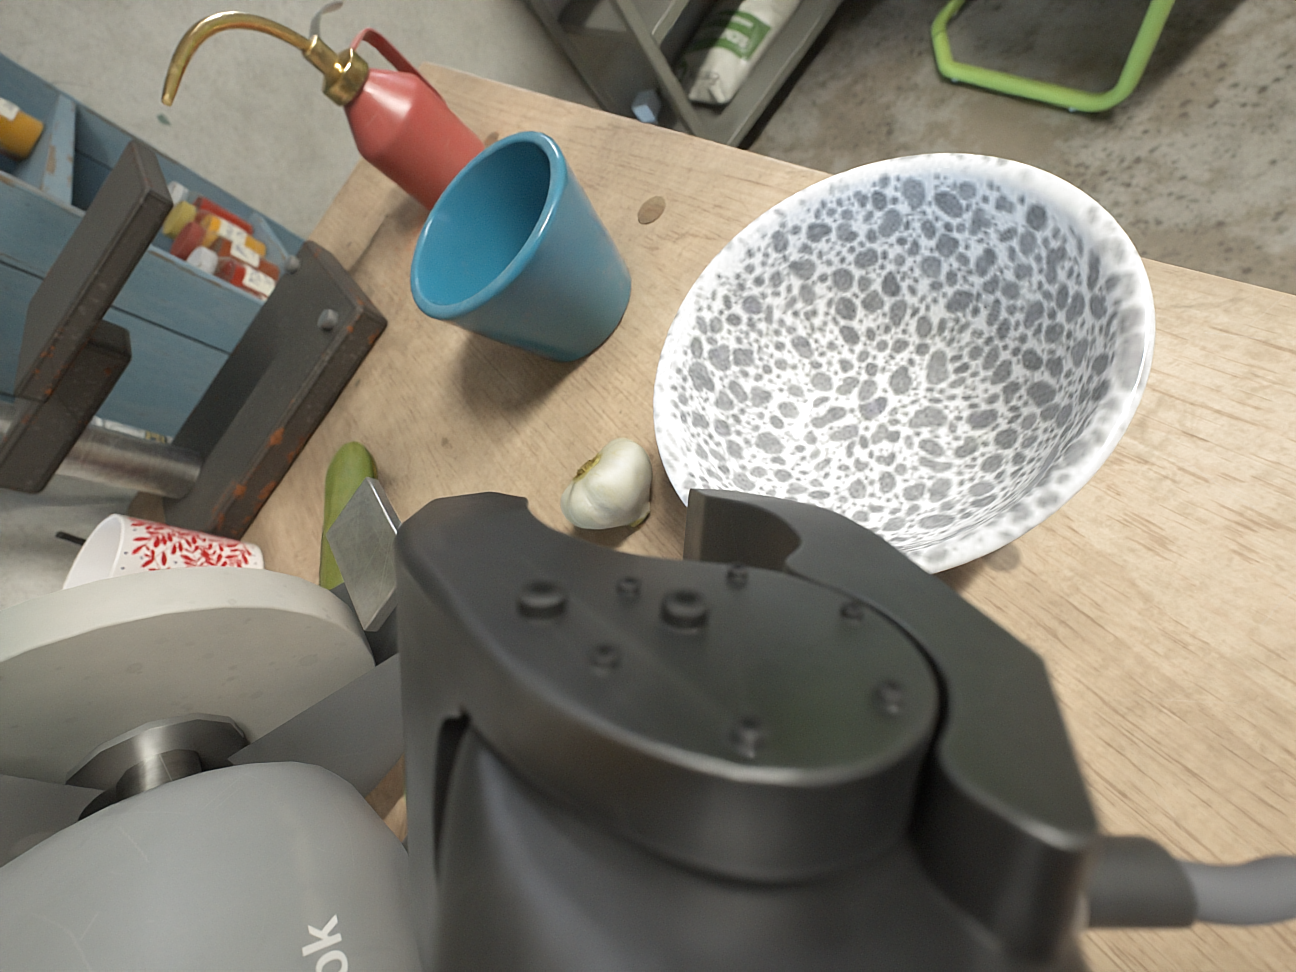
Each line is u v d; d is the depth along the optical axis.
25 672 0.164
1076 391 0.166
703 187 0.330
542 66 1.487
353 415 0.472
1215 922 0.070
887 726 0.052
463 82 0.562
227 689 0.208
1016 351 0.198
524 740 0.056
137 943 0.125
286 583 0.216
